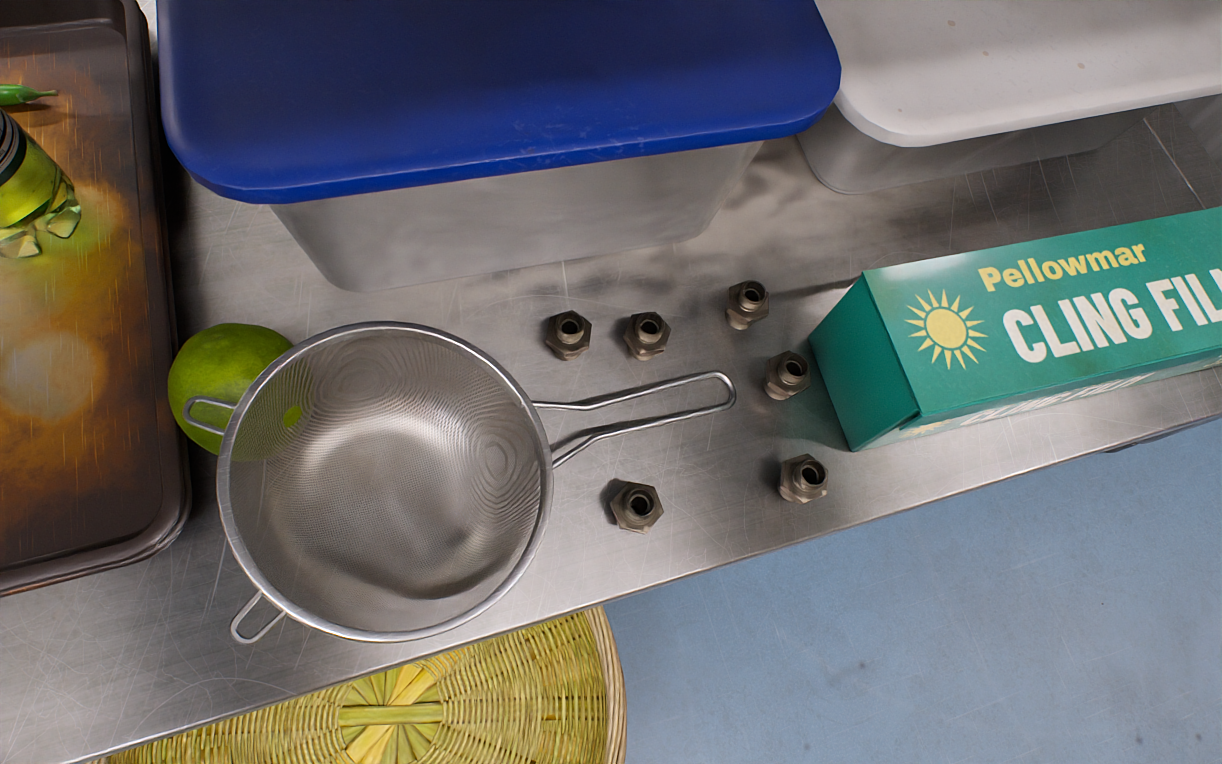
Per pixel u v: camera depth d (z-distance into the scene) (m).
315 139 0.311
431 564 0.389
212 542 0.386
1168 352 0.404
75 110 0.461
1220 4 0.503
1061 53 0.465
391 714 0.556
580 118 0.333
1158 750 0.623
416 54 0.335
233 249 0.451
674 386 0.435
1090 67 0.464
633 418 0.442
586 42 0.351
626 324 0.466
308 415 0.385
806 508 0.434
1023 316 0.401
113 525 0.373
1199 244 0.437
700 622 0.615
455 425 0.417
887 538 0.664
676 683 0.595
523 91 0.335
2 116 0.368
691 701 0.591
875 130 0.426
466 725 0.562
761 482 0.437
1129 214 0.556
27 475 0.376
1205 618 0.674
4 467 0.376
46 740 0.344
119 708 0.352
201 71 0.317
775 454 0.445
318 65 0.326
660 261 0.487
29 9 0.471
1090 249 0.425
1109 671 0.644
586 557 0.407
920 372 0.379
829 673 0.613
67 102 0.463
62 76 0.470
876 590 0.645
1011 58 0.457
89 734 0.347
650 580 0.407
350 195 0.313
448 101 0.327
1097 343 0.400
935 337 0.389
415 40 0.338
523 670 0.583
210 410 0.345
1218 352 0.426
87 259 0.425
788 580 0.638
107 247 0.429
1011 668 0.634
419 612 0.356
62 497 0.375
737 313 0.453
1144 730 0.628
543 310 0.462
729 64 0.357
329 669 0.370
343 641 0.376
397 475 0.403
